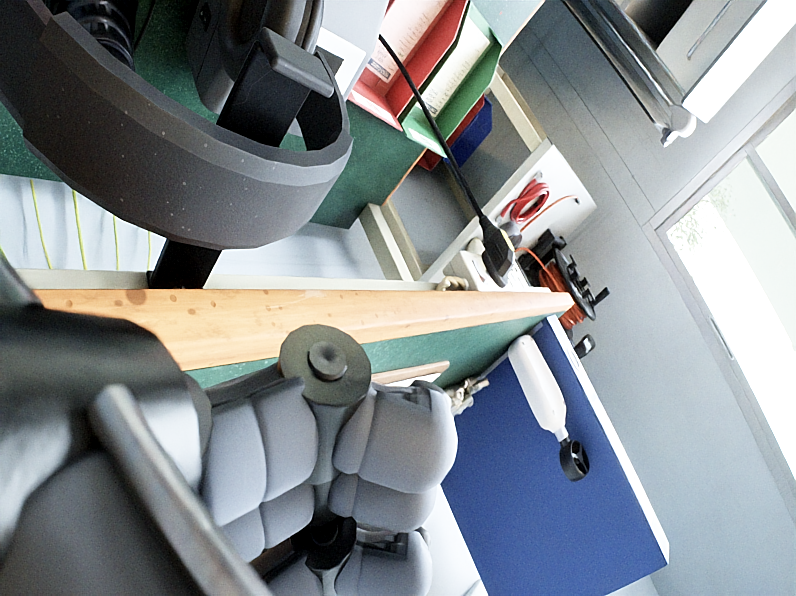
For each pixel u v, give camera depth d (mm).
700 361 1325
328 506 62
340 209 825
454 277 353
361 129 687
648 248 1424
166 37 403
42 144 98
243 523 50
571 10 1128
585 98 1537
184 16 399
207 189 118
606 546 524
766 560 1178
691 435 1344
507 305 392
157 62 417
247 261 696
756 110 1183
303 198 150
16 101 95
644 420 1442
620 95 1458
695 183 1321
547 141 845
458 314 297
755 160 1217
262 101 121
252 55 109
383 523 60
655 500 1417
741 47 853
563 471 512
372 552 65
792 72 1105
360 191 817
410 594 64
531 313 476
